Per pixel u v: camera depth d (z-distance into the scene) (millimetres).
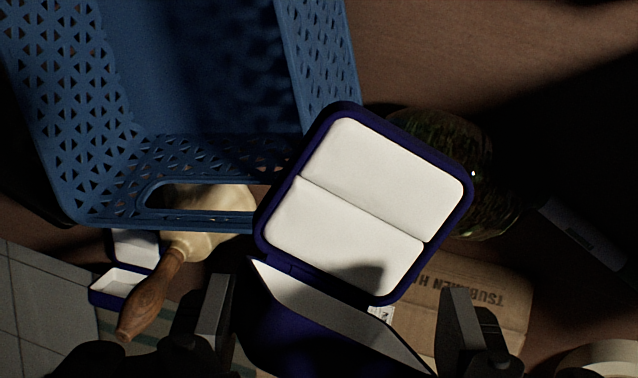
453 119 557
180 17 612
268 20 593
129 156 661
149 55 639
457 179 255
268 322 209
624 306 658
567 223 608
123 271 777
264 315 210
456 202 256
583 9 530
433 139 546
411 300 629
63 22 593
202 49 623
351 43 590
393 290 271
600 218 617
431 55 581
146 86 657
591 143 584
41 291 2082
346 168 247
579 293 663
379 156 247
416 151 247
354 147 245
